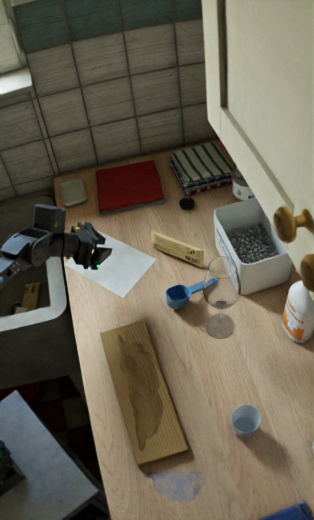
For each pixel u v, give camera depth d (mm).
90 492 988
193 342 1051
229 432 897
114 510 808
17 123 1324
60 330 1231
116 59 1248
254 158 506
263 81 434
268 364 990
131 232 1301
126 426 913
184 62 1304
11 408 1155
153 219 1326
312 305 904
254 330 1052
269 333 1042
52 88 1268
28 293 1574
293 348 1007
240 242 1189
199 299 1128
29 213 1502
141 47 1236
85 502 980
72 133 1403
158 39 1228
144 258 1232
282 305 1088
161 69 1307
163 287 1164
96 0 1098
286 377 962
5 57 1254
